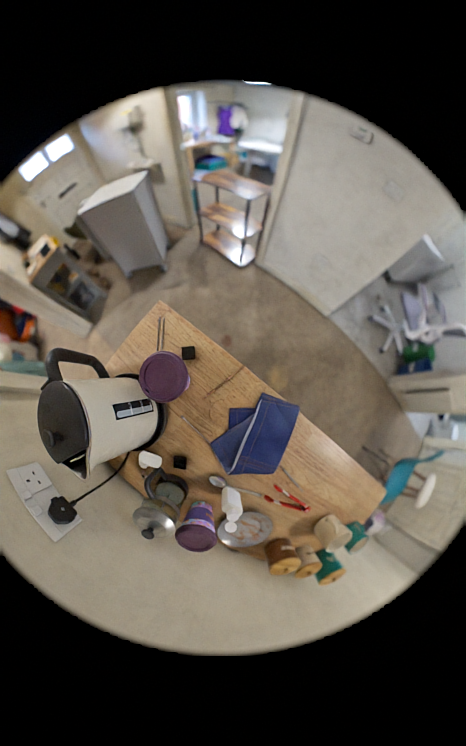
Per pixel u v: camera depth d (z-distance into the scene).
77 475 0.139
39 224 0.782
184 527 0.221
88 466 0.141
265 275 1.389
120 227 0.804
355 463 0.333
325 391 1.249
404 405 1.159
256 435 0.332
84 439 0.140
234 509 0.252
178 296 1.361
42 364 1.217
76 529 0.129
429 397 0.728
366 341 1.308
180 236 1.469
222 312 1.338
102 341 1.314
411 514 0.599
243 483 0.334
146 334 0.381
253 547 0.302
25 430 0.189
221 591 0.150
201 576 0.182
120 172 0.859
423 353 0.960
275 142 1.141
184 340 0.378
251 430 0.333
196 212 1.063
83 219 0.602
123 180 0.579
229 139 1.037
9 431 0.143
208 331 1.316
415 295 1.430
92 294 1.253
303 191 0.545
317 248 0.857
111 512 0.227
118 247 0.991
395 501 0.990
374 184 0.226
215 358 0.373
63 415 0.138
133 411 0.243
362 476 0.326
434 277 1.006
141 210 0.721
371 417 1.209
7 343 0.754
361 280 0.792
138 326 0.384
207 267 1.402
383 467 1.123
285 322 1.326
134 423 0.241
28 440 0.182
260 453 0.323
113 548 0.148
